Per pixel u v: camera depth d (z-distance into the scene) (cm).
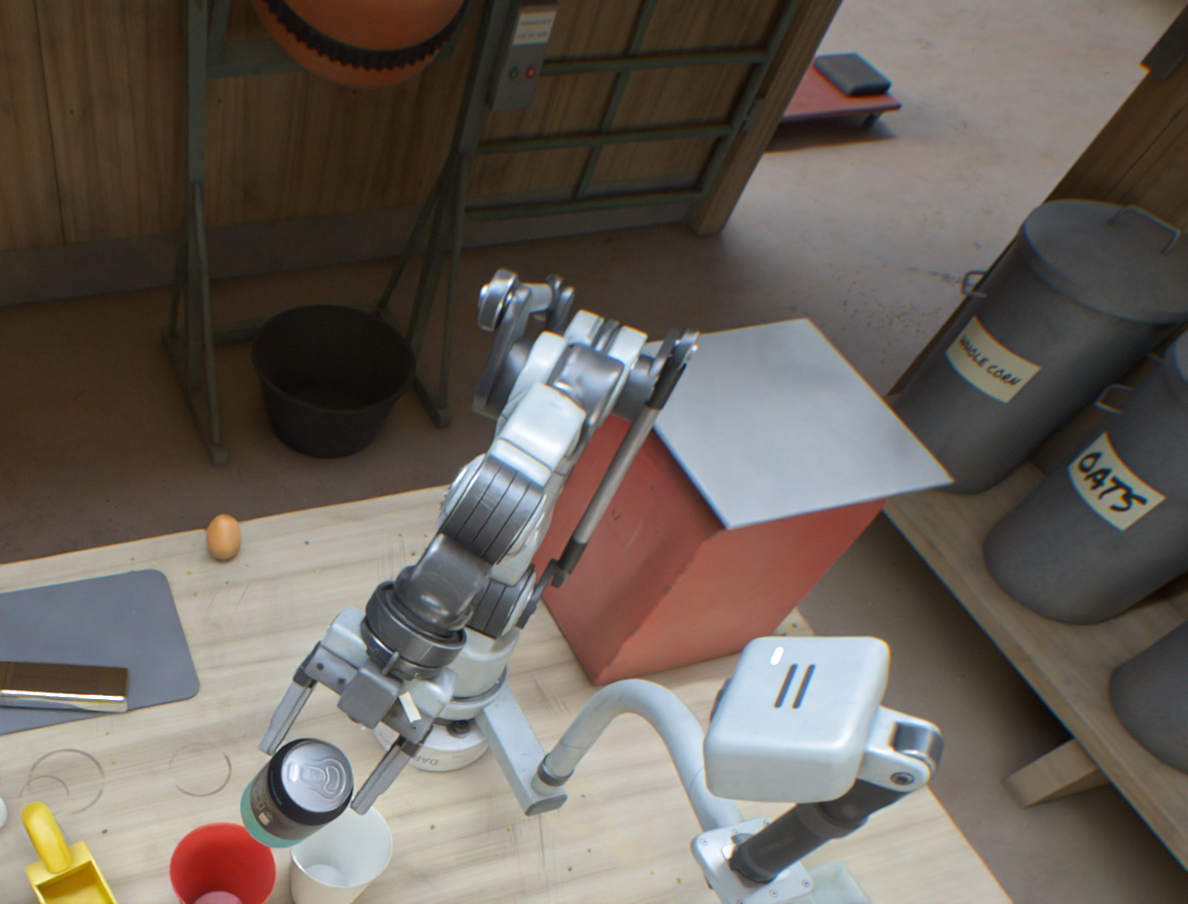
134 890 84.4
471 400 248.7
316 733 93.8
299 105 231.7
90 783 89.4
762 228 298.3
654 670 99.5
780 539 82.4
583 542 73.0
